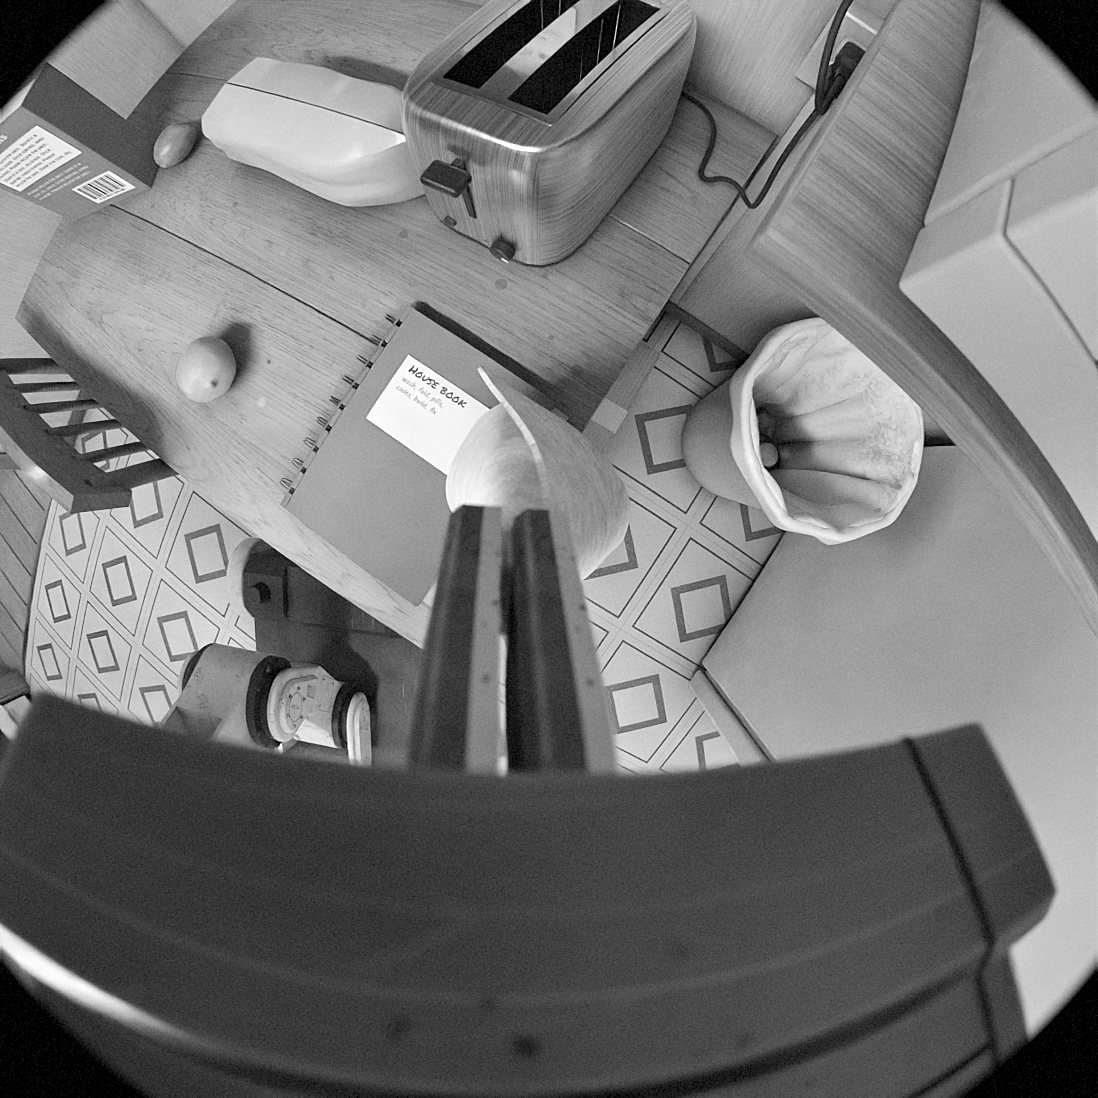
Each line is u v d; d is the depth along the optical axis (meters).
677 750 1.314
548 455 0.165
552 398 0.479
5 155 0.210
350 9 0.410
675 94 0.343
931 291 0.107
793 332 0.682
